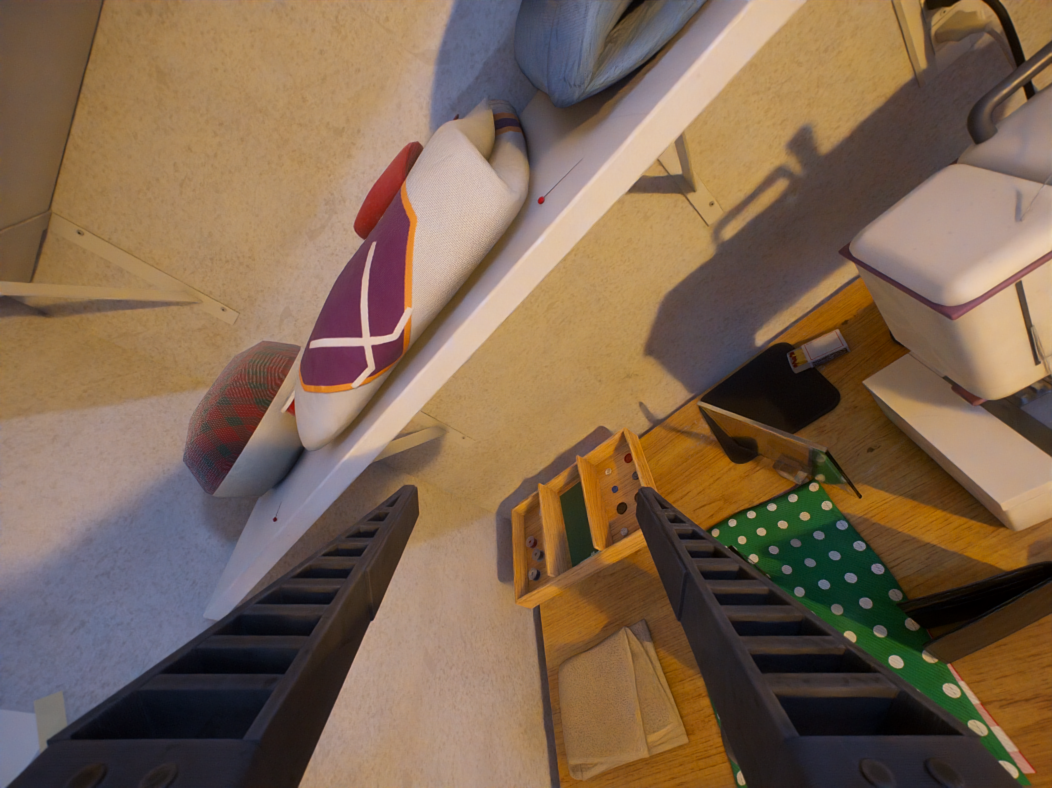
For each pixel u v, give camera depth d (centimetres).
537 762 65.3
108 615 42.9
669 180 53.9
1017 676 36.2
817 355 61.5
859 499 50.7
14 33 32.9
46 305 55.2
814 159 54.2
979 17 43.5
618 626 66.1
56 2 34.5
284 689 7.8
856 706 8.3
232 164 47.7
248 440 41.2
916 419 42.9
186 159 46.9
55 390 51.4
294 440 44.7
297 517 35.9
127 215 49.7
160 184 48.1
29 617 39.2
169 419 58.5
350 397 30.5
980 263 25.7
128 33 40.2
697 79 19.4
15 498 43.3
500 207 24.6
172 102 43.7
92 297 46.9
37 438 47.5
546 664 72.8
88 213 49.2
